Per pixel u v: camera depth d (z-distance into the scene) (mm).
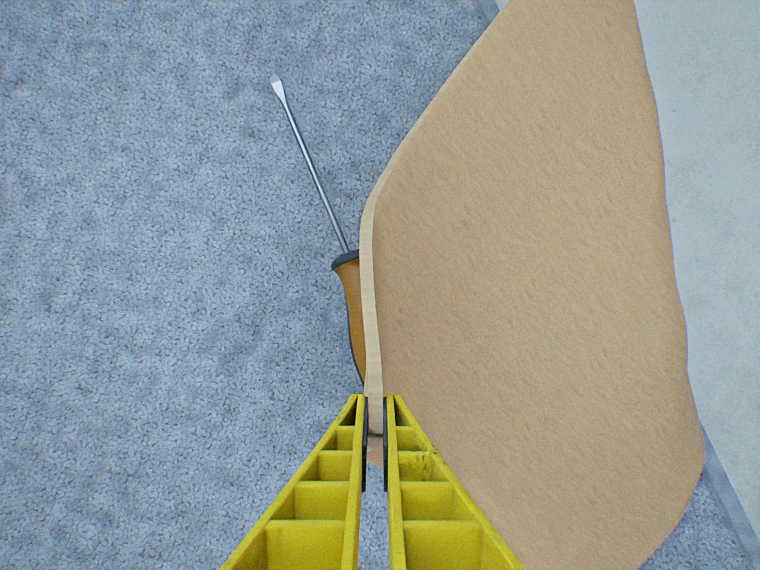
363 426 143
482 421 239
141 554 263
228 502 266
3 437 267
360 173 283
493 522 250
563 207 218
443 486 113
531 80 201
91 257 276
